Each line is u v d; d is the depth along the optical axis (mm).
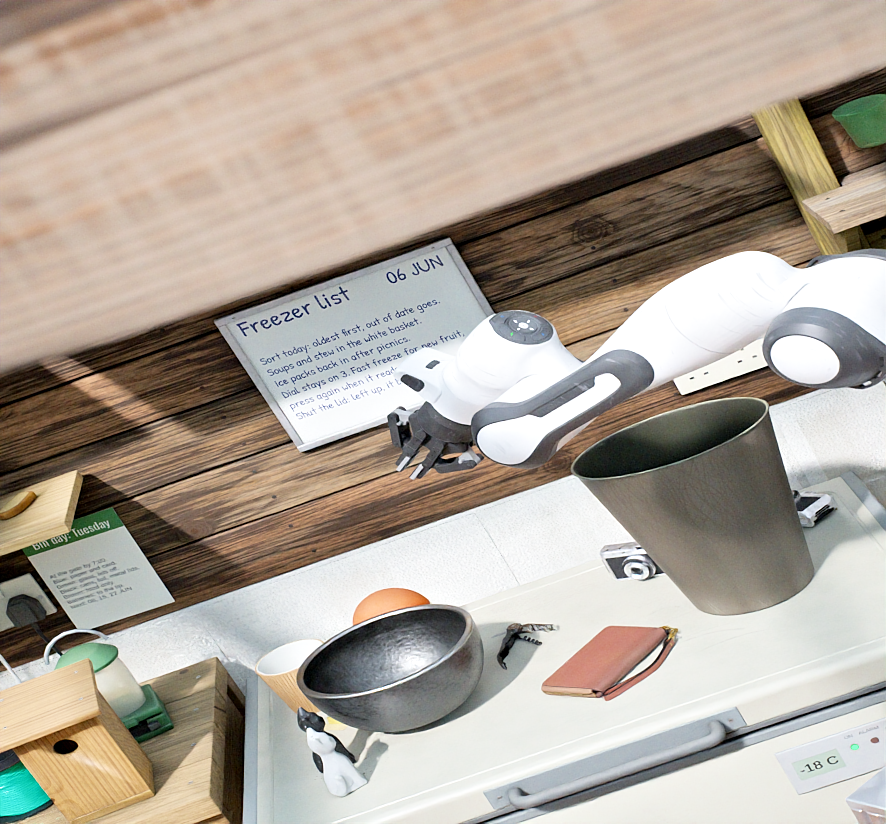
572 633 3035
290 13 511
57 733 2889
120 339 3130
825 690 2702
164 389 3168
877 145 2944
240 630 3346
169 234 531
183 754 3040
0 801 3028
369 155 527
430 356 2549
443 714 2881
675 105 528
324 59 516
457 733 2873
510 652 3048
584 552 3336
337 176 528
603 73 523
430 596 3347
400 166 529
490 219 3097
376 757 2891
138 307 539
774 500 2848
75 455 3202
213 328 3134
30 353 542
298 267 538
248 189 528
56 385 3171
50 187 524
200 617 3336
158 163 524
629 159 3075
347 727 3007
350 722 2873
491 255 3120
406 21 514
